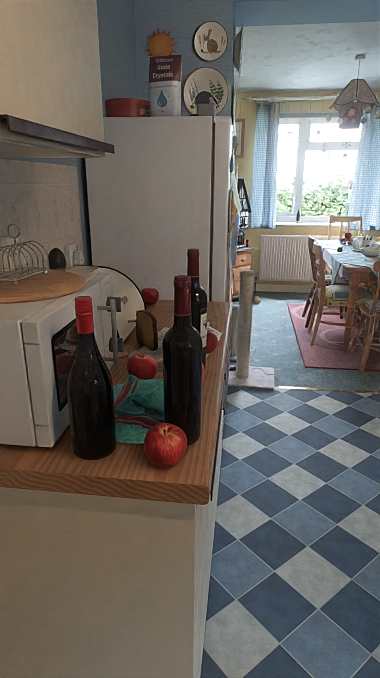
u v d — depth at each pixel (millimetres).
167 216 1833
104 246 1908
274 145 5372
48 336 783
